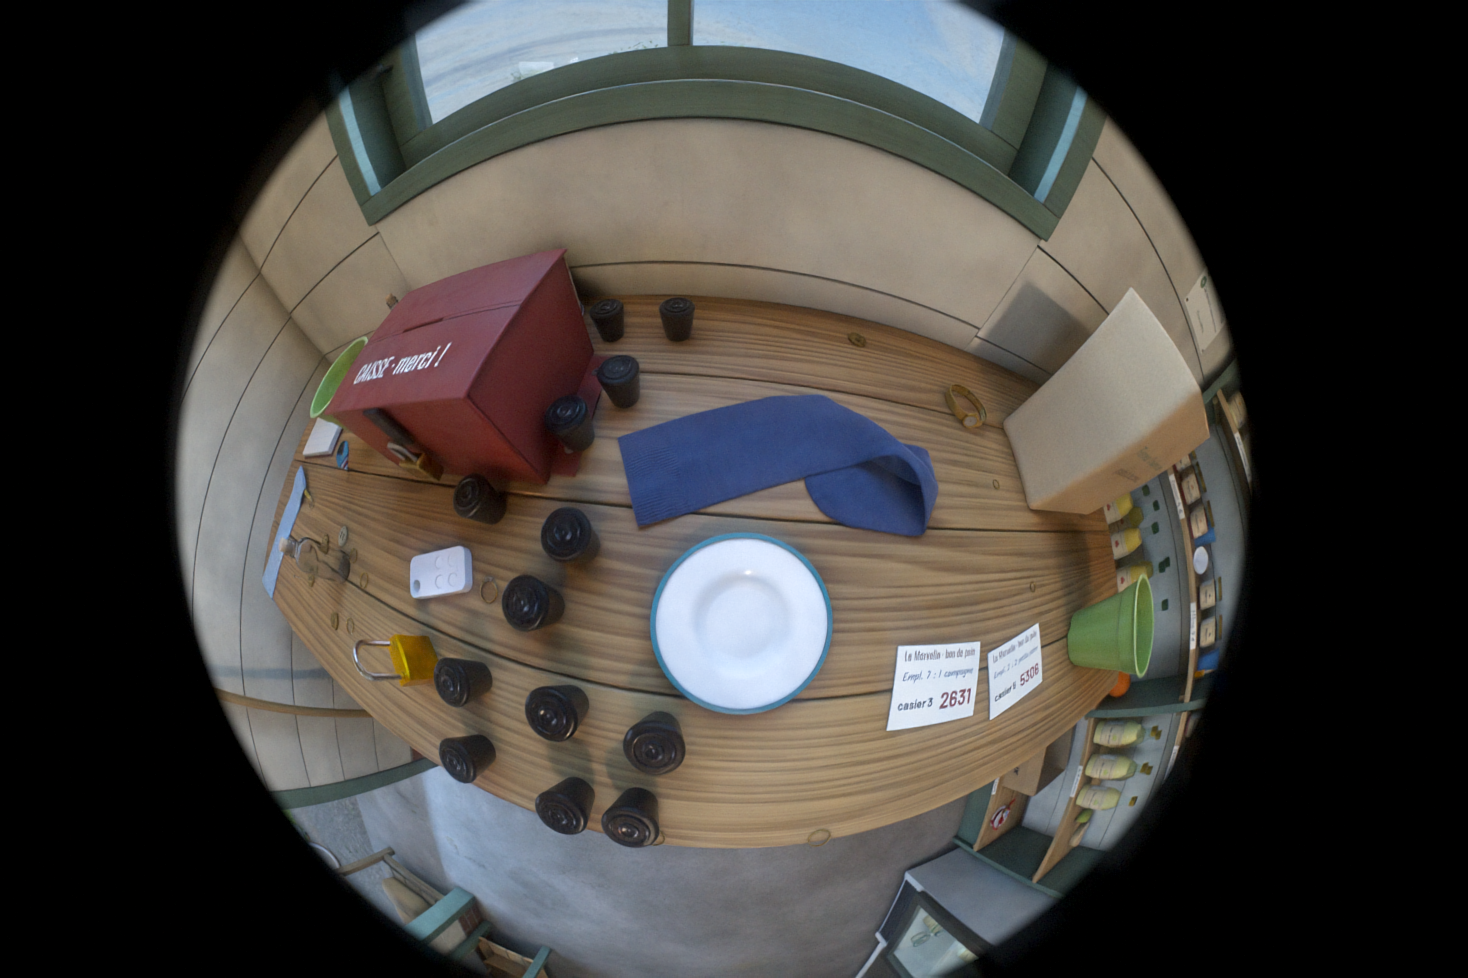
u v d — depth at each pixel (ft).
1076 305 0.639
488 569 0.691
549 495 0.787
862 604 0.696
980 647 0.630
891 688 0.606
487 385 0.493
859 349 1.067
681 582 0.667
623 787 0.494
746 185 0.723
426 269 0.858
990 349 1.107
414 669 0.461
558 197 0.730
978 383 1.066
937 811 2.057
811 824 0.452
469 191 0.599
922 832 1.917
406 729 0.447
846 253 0.906
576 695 0.533
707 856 2.025
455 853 1.299
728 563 0.690
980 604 0.684
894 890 1.377
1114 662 0.322
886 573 0.728
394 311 0.586
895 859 1.744
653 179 0.710
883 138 0.450
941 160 0.441
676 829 0.449
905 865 1.638
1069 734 1.335
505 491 0.789
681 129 0.543
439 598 0.641
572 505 0.776
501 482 0.795
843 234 0.836
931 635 0.656
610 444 0.854
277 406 0.689
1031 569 0.722
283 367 0.668
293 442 0.921
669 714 0.574
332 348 1.065
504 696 0.561
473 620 0.631
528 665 0.618
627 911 1.392
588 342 0.933
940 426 0.939
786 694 0.569
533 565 0.706
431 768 1.841
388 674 0.379
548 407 0.726
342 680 0.438
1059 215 0.350
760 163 0.644
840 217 0.777
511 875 1.392
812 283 1.060
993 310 0.911
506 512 0.758
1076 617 0.596
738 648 0.638
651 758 0.437
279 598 0.448
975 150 0.422
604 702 0.585
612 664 0.624
